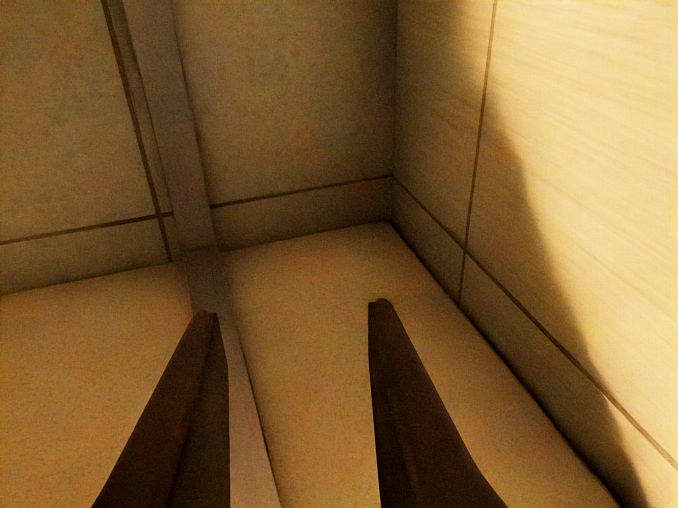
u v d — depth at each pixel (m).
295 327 0.255
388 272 0.291
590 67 0.158
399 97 0.295
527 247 0.207
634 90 0.145
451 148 0.250
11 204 0.266
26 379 0.232
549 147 0.183
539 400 0.221
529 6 0.178
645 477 0.170
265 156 0.297
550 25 0.170
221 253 0.312
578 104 0.166
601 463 0.190
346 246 0.314
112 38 0.242
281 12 0.260
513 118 0.199
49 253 0.286
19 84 0.240
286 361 0.236
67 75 0.244
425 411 0.056
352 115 0.300
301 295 0.276
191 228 0.294
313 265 0.299
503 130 0.207
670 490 0.161
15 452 0.200
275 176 0.305
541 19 0.174
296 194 0.316
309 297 0.274
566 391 0.202
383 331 0.067
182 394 0.059
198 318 0.069
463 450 0.052
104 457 0.197
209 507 0.063
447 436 0.053
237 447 0.190
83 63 0.244
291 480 0.187
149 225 0.296
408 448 0.053
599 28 0.152
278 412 0.213
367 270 0.293
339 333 0.251
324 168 0.312
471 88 0.223
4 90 0.239
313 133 0.299
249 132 0.286
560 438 0.199
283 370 0.232
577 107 0.166
